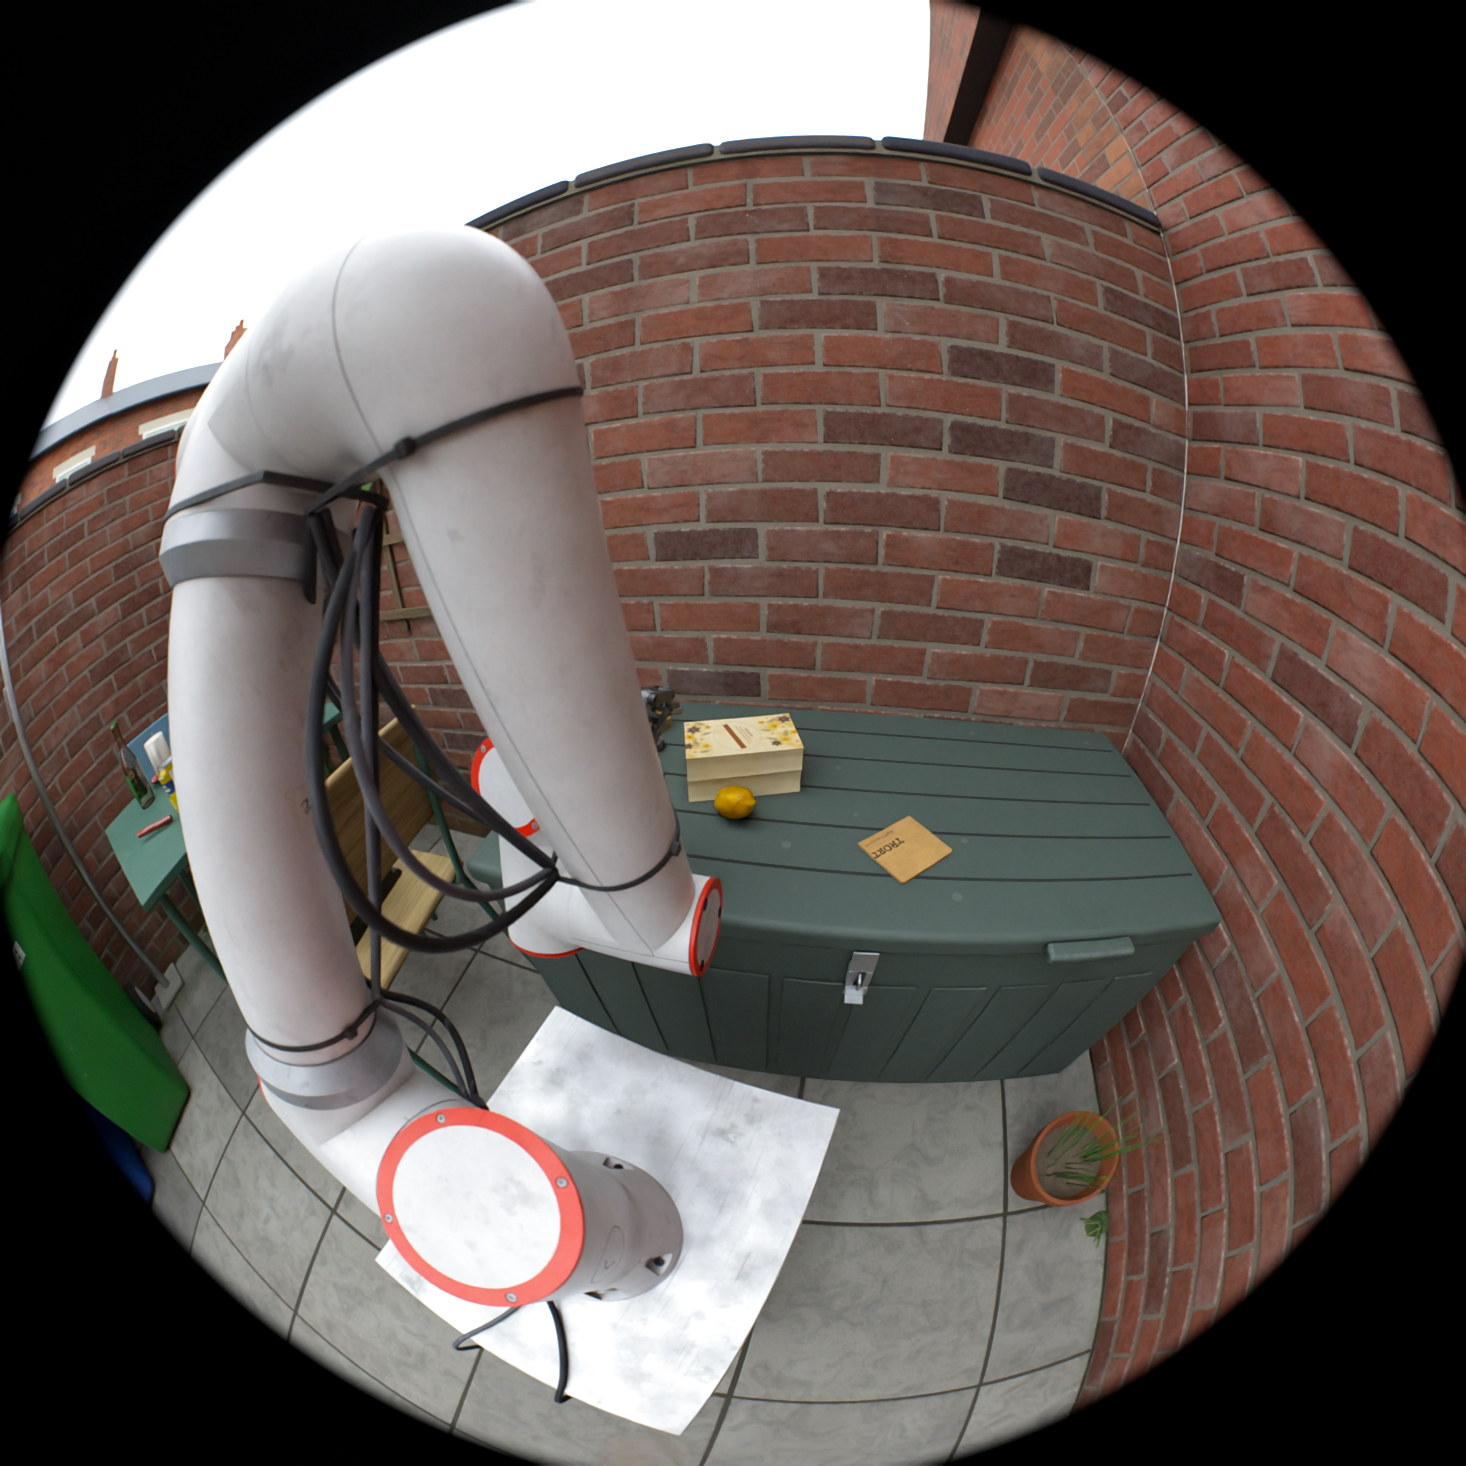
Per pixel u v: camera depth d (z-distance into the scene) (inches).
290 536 4.75
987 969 20.70
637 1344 4.73
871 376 25.84
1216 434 16.74
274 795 5.32
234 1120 14.95
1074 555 28.69
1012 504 28.20
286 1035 4.84
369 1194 4.10
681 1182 10.54
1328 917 8.67
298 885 5.69
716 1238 8.71
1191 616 24.58
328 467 4.22
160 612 28.57
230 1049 22.23
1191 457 20.60
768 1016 26.60
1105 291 16.51
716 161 17.01
